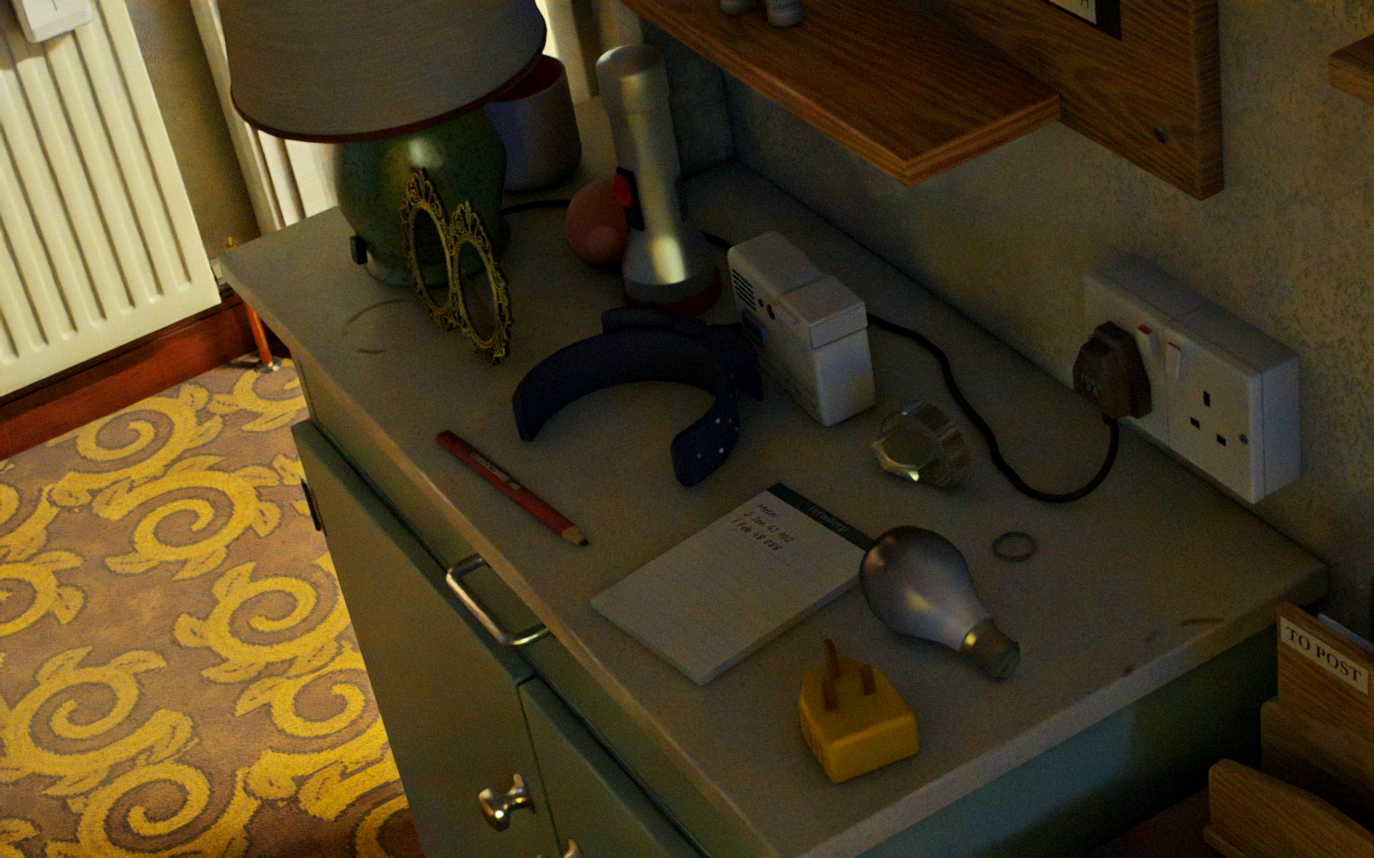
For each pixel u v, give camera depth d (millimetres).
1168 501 1463
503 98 1910
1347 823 1208
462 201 1746
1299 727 1269
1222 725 1424
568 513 1548
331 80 1631
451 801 2048
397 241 1761
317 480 1970
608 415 1627
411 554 1816
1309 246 1286
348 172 1745
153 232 3153
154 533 3105
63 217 3087
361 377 1712
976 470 1517
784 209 1801
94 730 2815
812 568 1455
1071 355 1555
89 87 3026
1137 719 1380
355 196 1749
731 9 1539
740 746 1354
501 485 1573
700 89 1826
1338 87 1040
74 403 3308
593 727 1628
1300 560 1402
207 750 2756
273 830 2634
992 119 1387
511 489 1567
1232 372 1334
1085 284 1430
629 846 1598
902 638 1404
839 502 1513
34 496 3214
